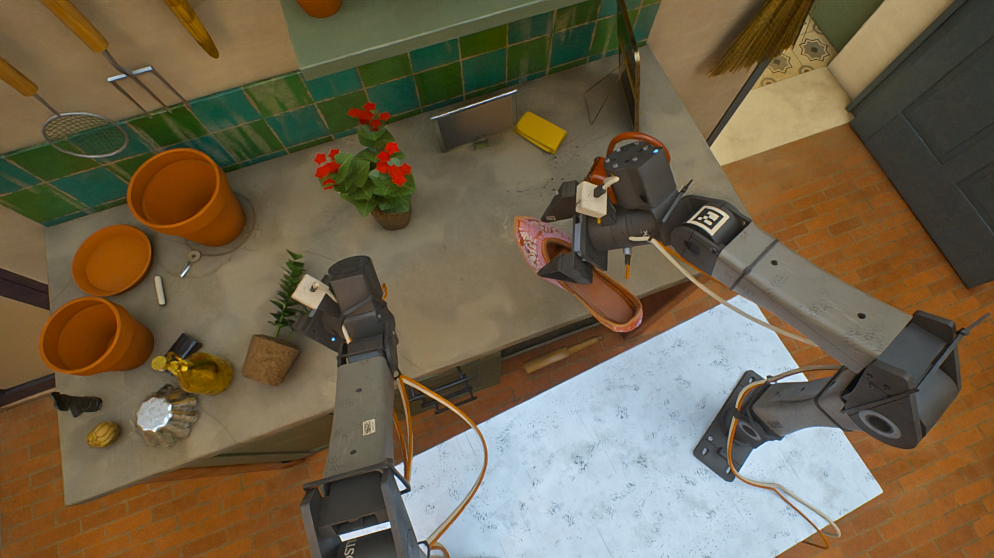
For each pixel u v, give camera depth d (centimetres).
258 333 91.0
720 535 78.8
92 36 64.6
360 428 50.2
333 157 77.7
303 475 164.7
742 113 212.5
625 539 78.6
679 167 102.6
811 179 202.0
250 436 85.1
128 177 93.6
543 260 74.5
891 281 187.4
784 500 80.5
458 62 97.1
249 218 98.7
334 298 67.1
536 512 79.9
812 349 178.8
